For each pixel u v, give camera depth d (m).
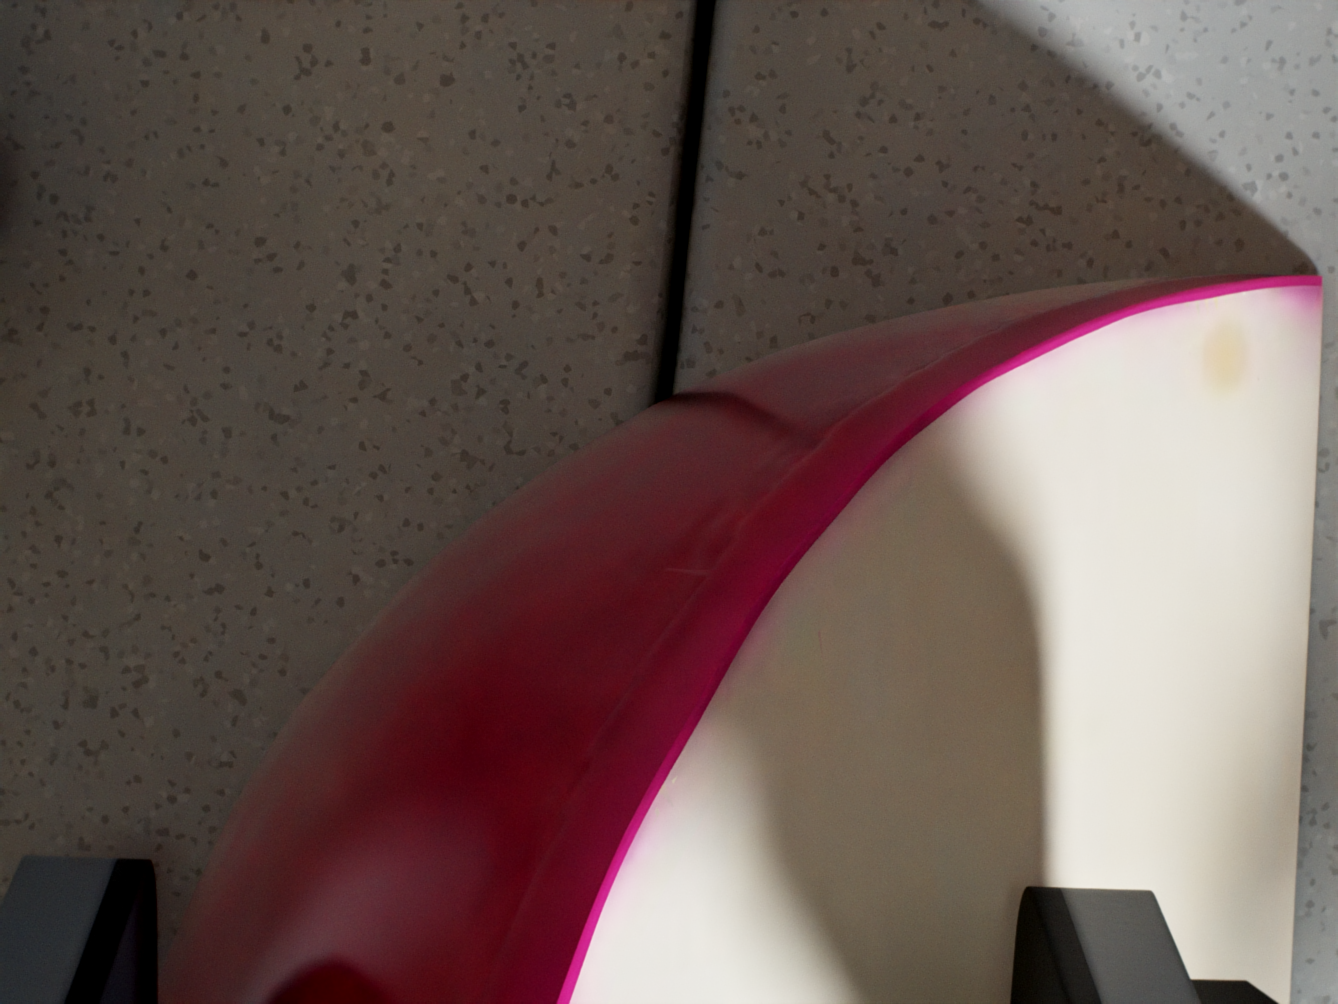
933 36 0.207
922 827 0.180
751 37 0.207
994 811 0.185
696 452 0.187
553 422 0.209
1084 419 0.189
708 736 0.166
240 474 0.210
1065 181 0.207
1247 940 0.206
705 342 0.208
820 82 0.207
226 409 0.209
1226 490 0.200
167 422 0.209
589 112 0.207
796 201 0.208
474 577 0.191
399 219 0.208
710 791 0.167
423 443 0.209
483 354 0.209
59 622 0.211
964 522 0.181
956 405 0.180
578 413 0.209
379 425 0.209
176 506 0.210
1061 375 0.187
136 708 0.211
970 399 0.180
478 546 0.197
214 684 0.211
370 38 0.207
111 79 0.208
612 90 0.207
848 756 0.175
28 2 0.207
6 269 0.209
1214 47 0.206
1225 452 0.200
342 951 0.173
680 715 0.166
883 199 0.207
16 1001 0.158
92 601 0.210
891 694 0.177
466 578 0.192
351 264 0.208
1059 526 0.188
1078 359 0.188
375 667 0.192
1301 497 0.207
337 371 0.209
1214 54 0.206
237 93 0.208
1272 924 0.208
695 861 0.166
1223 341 0.199
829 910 0.174
